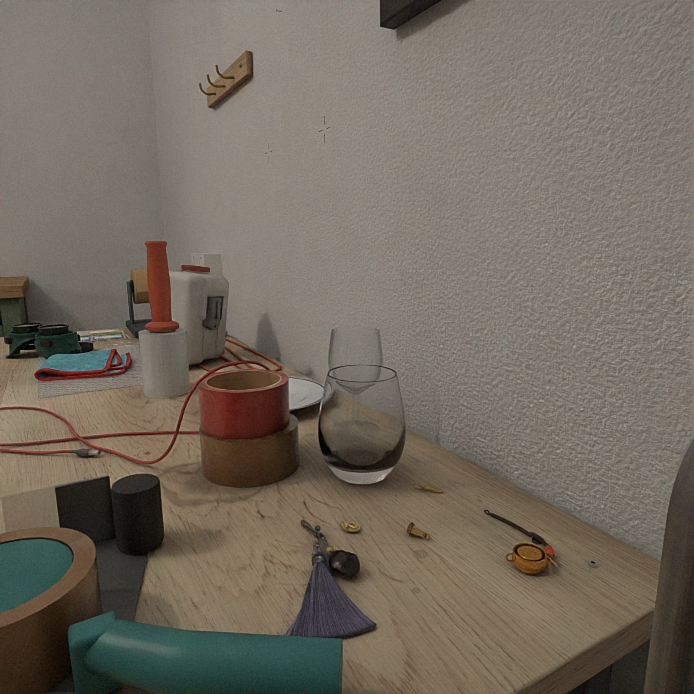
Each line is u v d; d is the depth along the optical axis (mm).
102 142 1841
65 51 1740
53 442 619
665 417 385
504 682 282
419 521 444
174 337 786
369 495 489
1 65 1662
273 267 1041
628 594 352
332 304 834
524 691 280
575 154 428
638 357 399
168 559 391
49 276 1834
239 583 363
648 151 376
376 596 350
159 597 349
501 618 329
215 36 1210
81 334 1327
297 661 247
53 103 1749
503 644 308
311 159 846
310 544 410
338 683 242
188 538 418
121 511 384
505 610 337
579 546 407
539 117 455
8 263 1767
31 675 266
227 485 506
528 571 370
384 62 645
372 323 733
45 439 628
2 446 607
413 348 653
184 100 1520
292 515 453
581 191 426
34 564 298
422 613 334
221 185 1289
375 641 310
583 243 430
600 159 409
